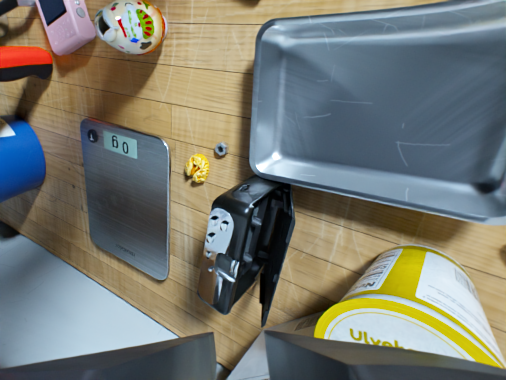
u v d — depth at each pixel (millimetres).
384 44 250
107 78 439
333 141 291
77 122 505
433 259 251
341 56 269
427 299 203
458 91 234
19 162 552
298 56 288
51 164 585
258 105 295
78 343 509
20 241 742
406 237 280
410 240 279
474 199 238
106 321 547
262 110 300
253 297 397
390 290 212
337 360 50
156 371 68
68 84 491
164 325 522
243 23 310
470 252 258
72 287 616
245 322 417
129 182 446
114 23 308
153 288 512
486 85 226
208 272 306
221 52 331
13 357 486
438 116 244
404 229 279
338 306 217
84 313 561
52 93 521
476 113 232
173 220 442
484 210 228
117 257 547
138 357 62
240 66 323
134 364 60
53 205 623
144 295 531
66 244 636
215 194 387
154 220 437
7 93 602
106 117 463
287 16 286
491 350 190
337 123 285
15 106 599
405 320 194
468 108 234
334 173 291
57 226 637
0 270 654
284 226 300
